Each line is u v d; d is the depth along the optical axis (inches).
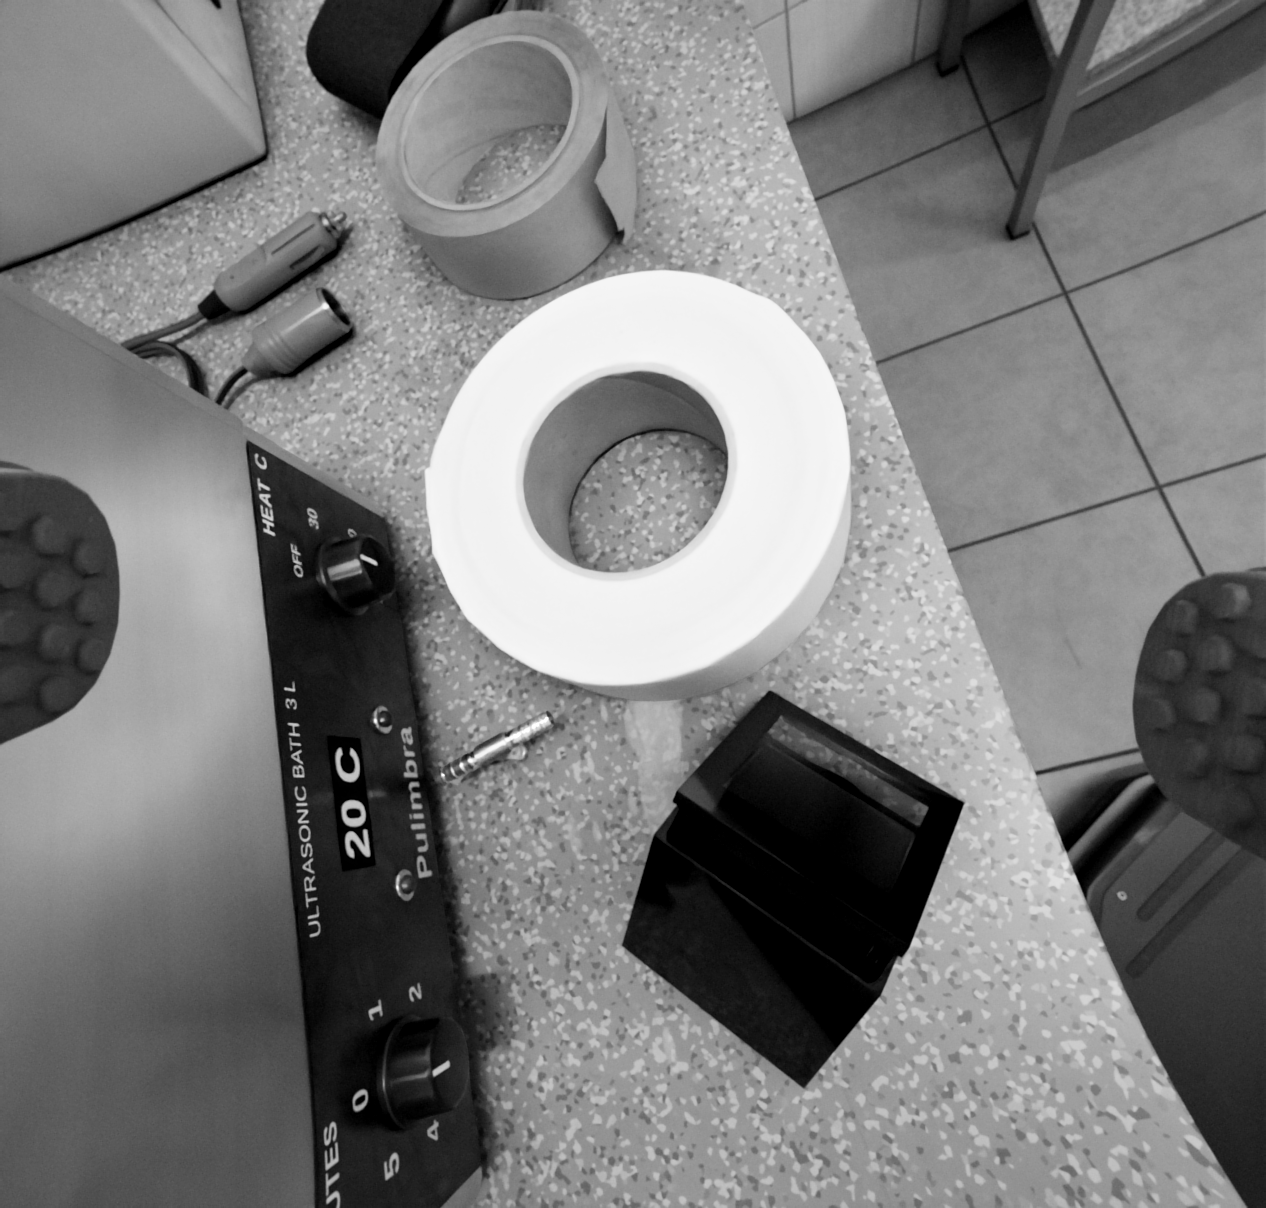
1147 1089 9.67
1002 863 10.52
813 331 12.99
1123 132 48.91
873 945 8.46
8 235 18.20
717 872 9.18
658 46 15.20
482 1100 11.76
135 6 14.87
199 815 8.16
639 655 10.39
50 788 6.81
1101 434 45.29
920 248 50.91
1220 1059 30.00
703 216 14.08
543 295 14.70
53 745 6.94
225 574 9.63
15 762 6.61
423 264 15.68
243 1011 7.97
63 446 7.99
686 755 12.02
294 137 17.50
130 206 17.92
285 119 17.69
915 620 11.51
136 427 8.99
